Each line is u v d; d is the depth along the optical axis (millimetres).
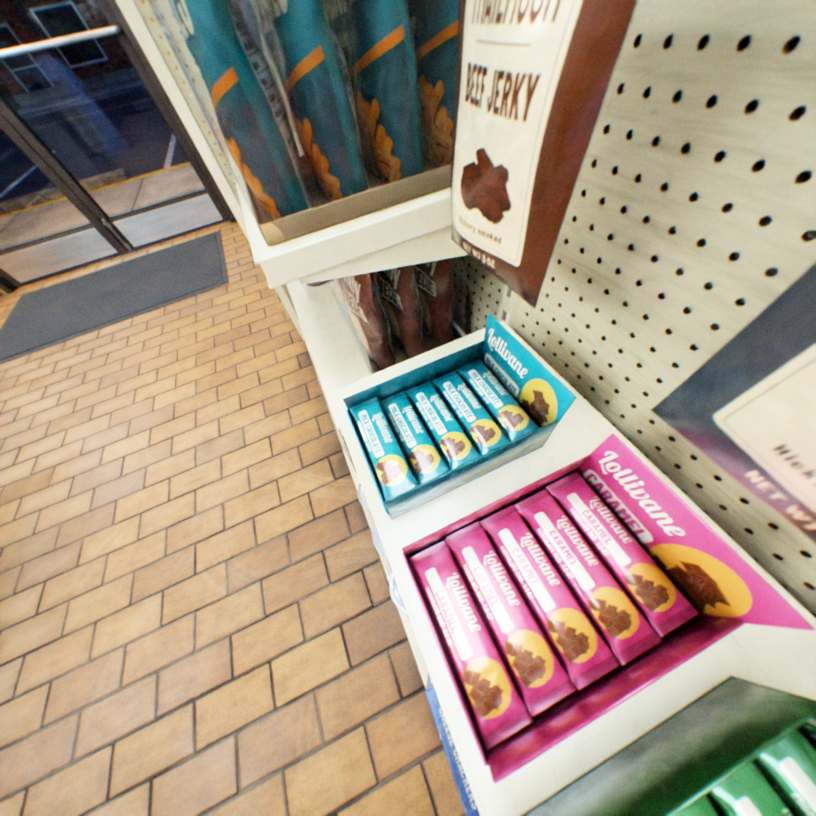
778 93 172
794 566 262
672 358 287
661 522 236
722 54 185
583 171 293
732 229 212
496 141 163
